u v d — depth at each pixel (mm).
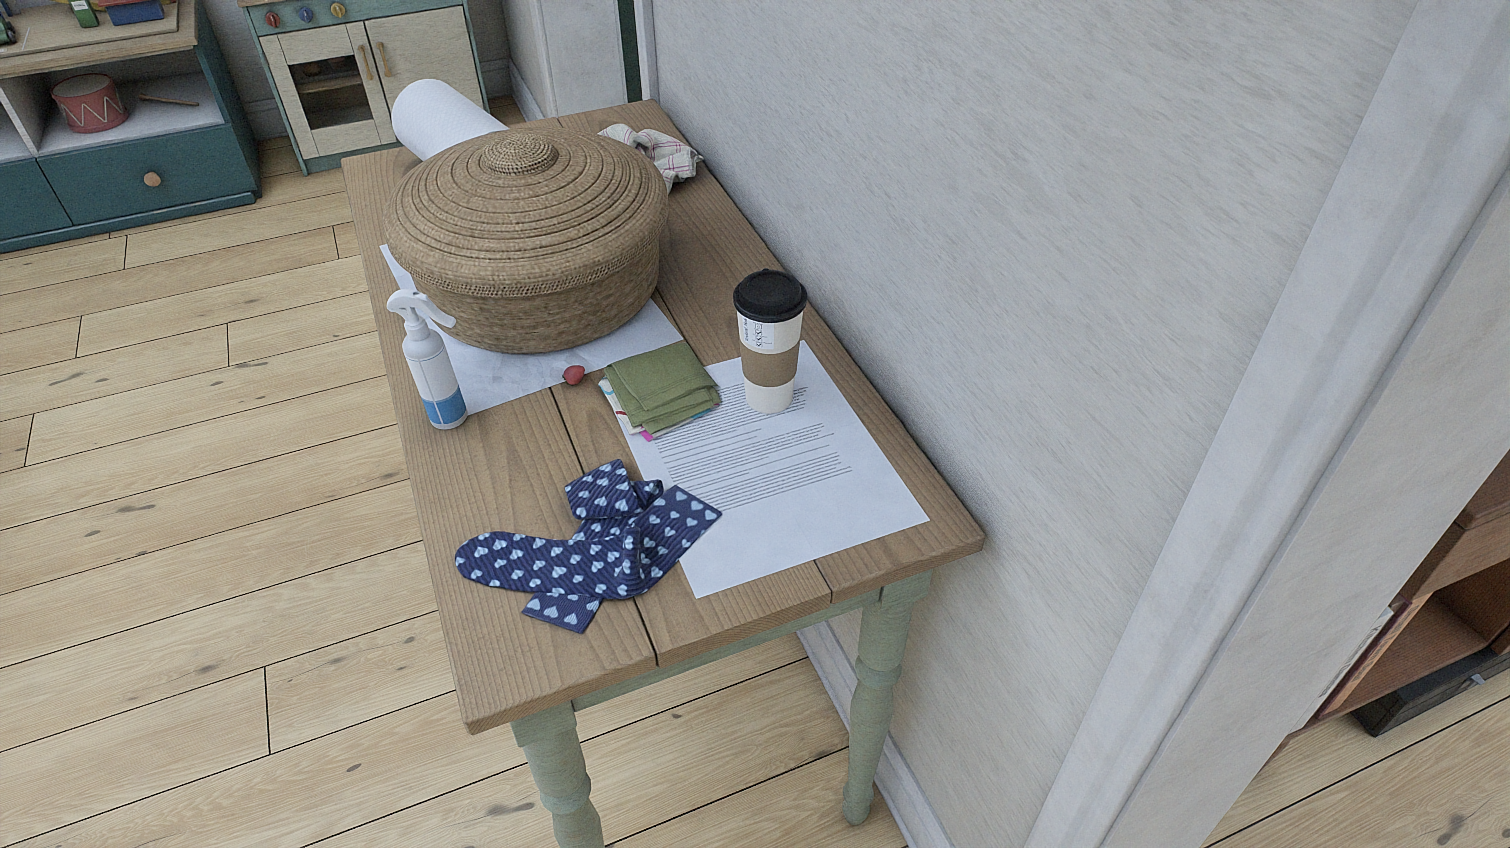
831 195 1202
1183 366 706
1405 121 482
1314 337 569
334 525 2051
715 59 1460
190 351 2472
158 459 2196
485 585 985
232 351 2470
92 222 2840
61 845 1570
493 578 986
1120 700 869
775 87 1273
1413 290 510
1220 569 708
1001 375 945
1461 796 1611
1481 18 438
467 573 991
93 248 2812
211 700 1756
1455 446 656
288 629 1865
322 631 1861
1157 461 763
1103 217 743
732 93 1431
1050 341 853
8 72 2516
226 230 2876
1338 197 527
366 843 1568
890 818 1592
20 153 2681
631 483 1064
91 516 2075
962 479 1083
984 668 1166
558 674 910
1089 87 718
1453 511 744
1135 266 725
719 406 1174
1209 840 1562
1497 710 1723
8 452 2215
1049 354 860
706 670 1793
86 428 2270
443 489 1080
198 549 2007
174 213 2905
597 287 1194
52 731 1715
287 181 3078
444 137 1451
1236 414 641
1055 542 937
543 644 934
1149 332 730
